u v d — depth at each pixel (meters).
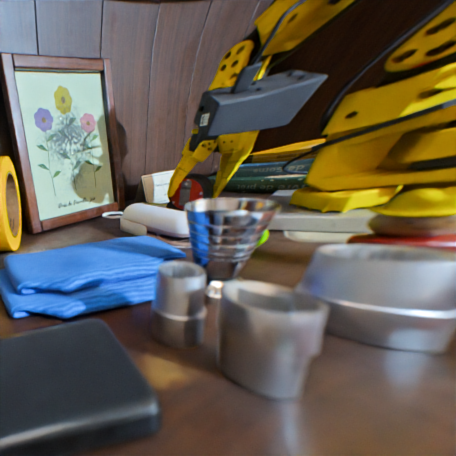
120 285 0.229
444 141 0.311
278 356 0.136
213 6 0.553
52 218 0.431
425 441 0.142
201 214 0.209
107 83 0.454
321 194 0.341
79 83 0.440
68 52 0.430
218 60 0.601
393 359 0.174
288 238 0.323
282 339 0.132
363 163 0.336
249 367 0.144
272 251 0.295
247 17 0.602
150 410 0.123
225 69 0.368
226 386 0.150
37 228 0.418
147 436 0.129
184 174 0.426
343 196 0.327
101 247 0.272
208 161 0.681
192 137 0.421
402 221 0.239
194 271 0.178
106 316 0.214
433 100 0.306
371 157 0.334
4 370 0.150
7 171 0.335
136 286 0.227
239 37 0.609
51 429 0.118
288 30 0.338
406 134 0.345
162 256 0.263
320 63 0.648
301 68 0.661
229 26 0.587
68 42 0.427
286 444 0.130
